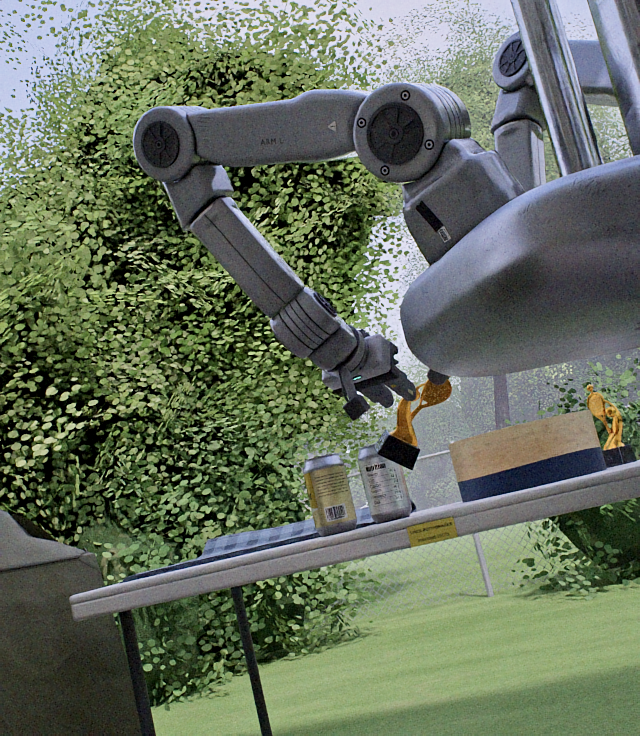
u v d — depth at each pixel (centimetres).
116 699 171.1
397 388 137.0
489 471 162.7
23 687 151.6
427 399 145.4
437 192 107.3
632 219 80.2
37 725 151.3
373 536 146.0
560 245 81.8
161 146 124.1
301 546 149.2
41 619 161.0
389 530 145.3
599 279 82.5
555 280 83.6
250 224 128.1
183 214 126.6
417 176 109.6
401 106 107.9
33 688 153.4
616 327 92.9
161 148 124.2
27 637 156.3
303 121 115.2
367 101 109.9
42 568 166.1
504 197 107.1
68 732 157.1
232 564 152.4
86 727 161.2
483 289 90.6
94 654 169.9
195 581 154.1
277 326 123.7
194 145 123.1
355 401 125.8
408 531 144.3
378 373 131.5
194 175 124.7
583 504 137.0
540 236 82.8
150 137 124.8
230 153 121.1
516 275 85.8
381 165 110.8
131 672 163.6
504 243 85.9
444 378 142.9
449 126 108.9
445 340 103.9
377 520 154.9
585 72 135.3
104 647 173.6
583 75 135.5
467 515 142.0
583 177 81.9
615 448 182.8
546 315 87.9
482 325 95.4
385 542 145.2
